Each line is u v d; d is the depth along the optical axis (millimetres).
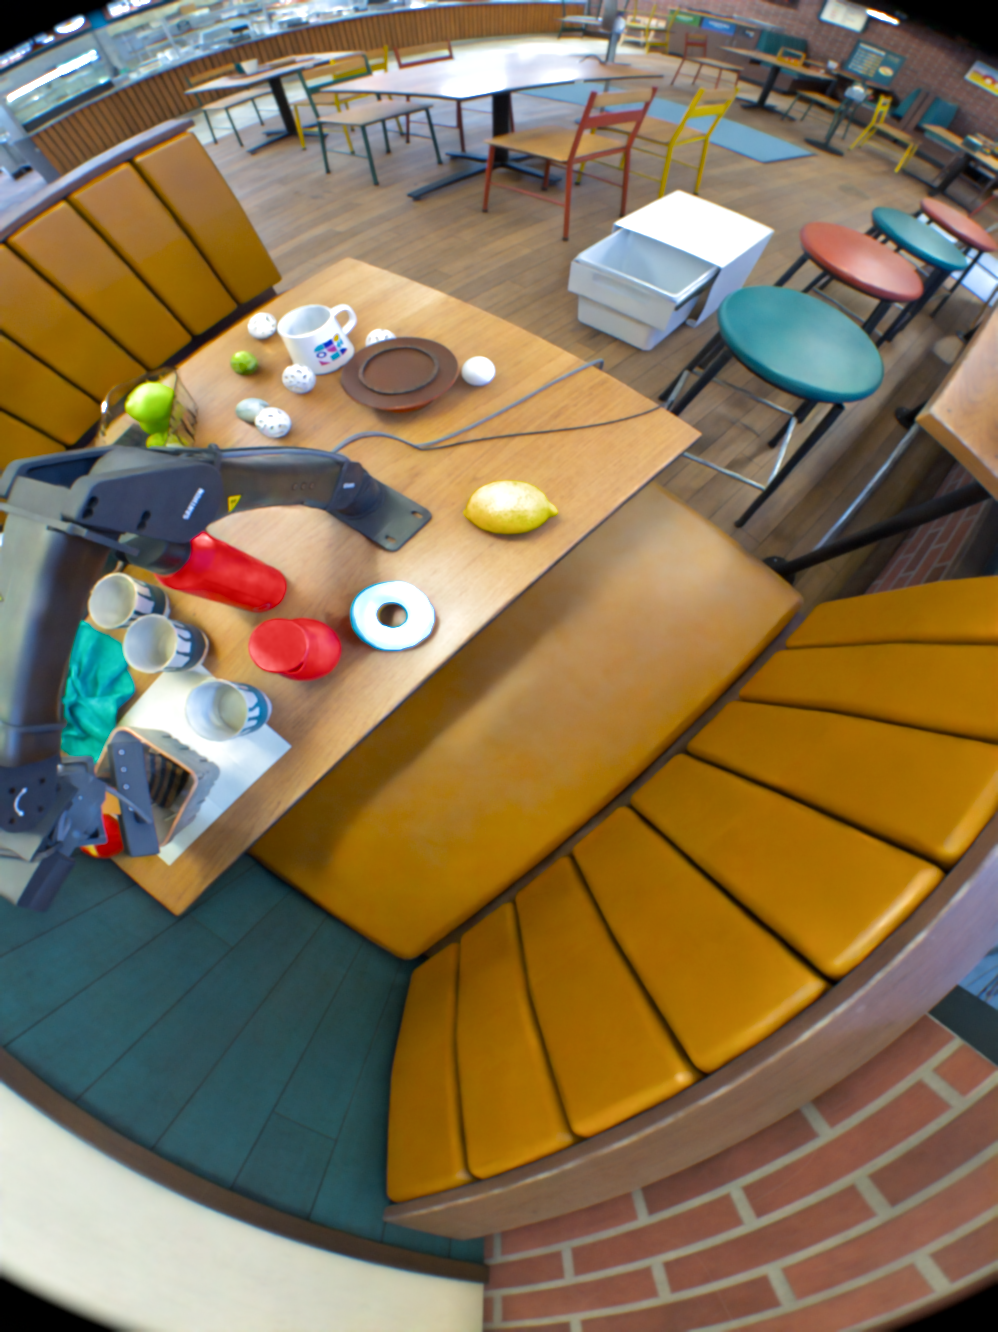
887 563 1252
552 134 1005
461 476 643
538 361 651
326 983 703
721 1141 267
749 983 358
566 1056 412
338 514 623
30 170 1582
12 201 1536
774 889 439
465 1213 260
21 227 341
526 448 645
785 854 469
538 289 1438
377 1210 273
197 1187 197
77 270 524
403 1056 578
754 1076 271
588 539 923
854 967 307
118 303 672
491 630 916
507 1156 306
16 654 216
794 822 498
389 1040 645
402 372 587
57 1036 289
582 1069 381
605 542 923
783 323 731
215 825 622
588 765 907
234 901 755
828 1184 170
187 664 574
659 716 912
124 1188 149
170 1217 139
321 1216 231
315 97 1039
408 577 637
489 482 642
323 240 1449
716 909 475
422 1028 630
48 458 217
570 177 1086
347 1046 578
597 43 1707
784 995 321
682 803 722
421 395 587
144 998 434
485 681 912
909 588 647
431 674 639
